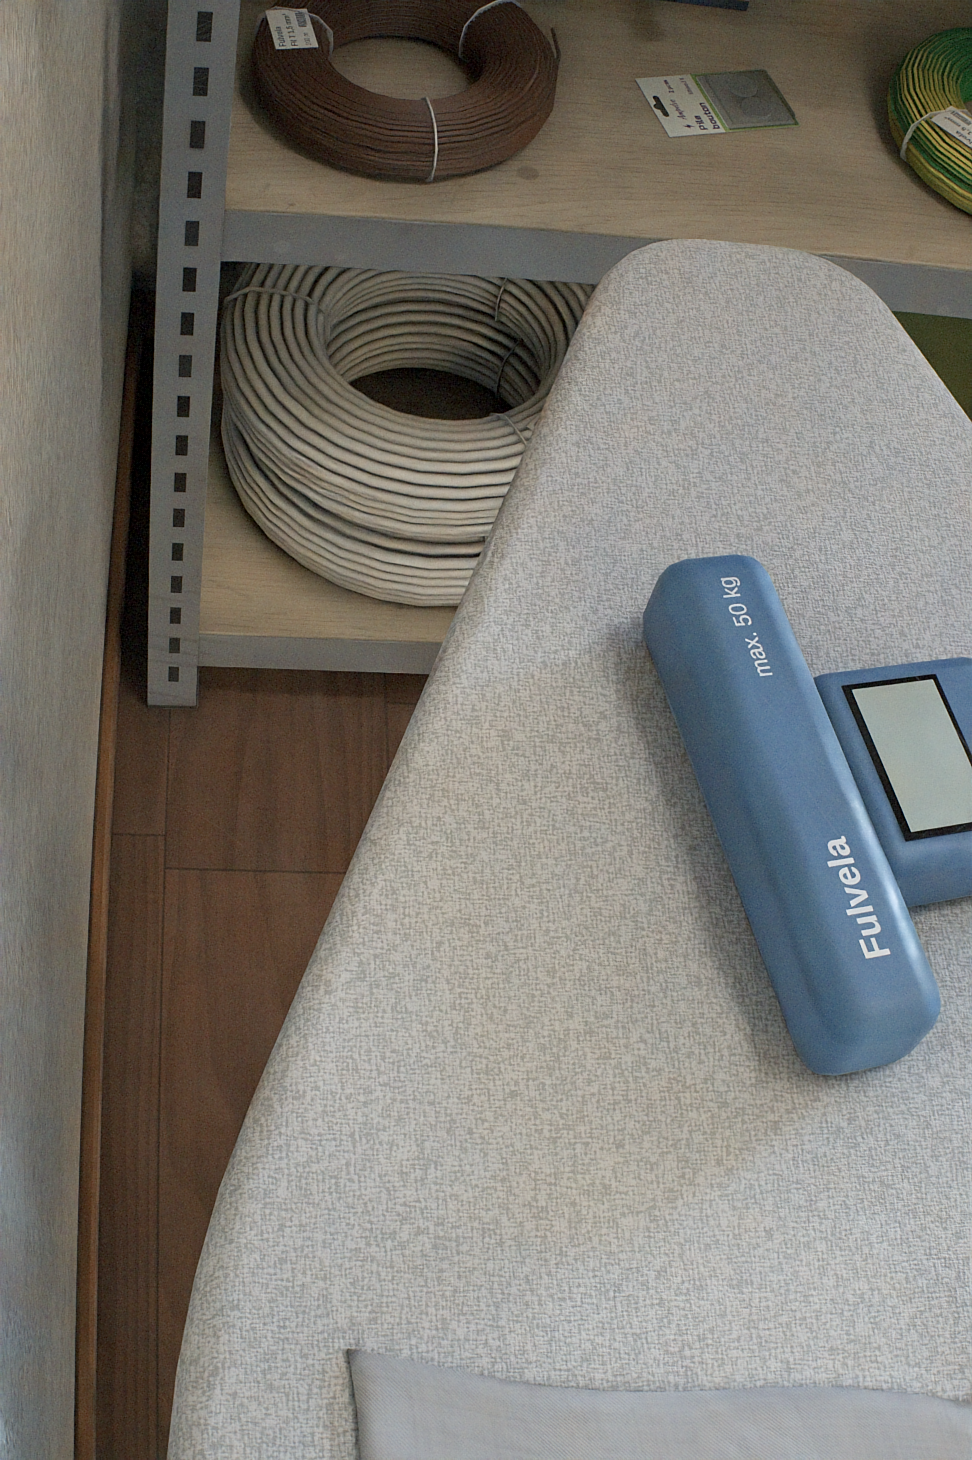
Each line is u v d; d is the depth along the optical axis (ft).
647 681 1.698
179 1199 4.308
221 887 4.759
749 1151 1.471
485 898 1.557
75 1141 3.973
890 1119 1.503
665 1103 1.483
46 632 2.818
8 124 1.851
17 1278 2.452
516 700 1.666
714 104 4.011
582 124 3.908
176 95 3.355
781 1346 1.388
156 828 4.819
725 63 4.107
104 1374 4.058
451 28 3.898
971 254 3.882
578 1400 1.337
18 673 2.358
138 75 4.916
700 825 1.626
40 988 2.886
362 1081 1.454
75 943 3.895
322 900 4.784
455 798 1.603
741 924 1.580
